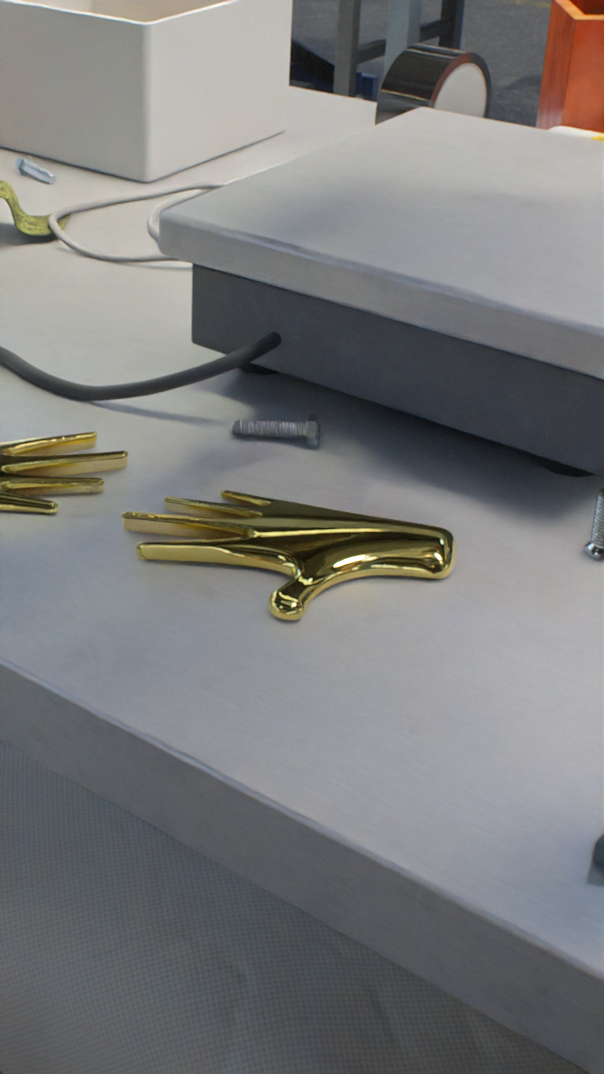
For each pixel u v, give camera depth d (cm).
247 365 76.5
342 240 69.4
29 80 107.4
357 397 74.1
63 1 120.1
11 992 96.3
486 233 70.0
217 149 108.7
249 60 108.4
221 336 75.3
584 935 43.0
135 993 91.9
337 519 61.6
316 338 71.4
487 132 84.6
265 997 89.4
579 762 49.7
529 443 65.8
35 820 102.8
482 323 63.7
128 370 77.1
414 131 84.9
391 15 311.4
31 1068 97.3
